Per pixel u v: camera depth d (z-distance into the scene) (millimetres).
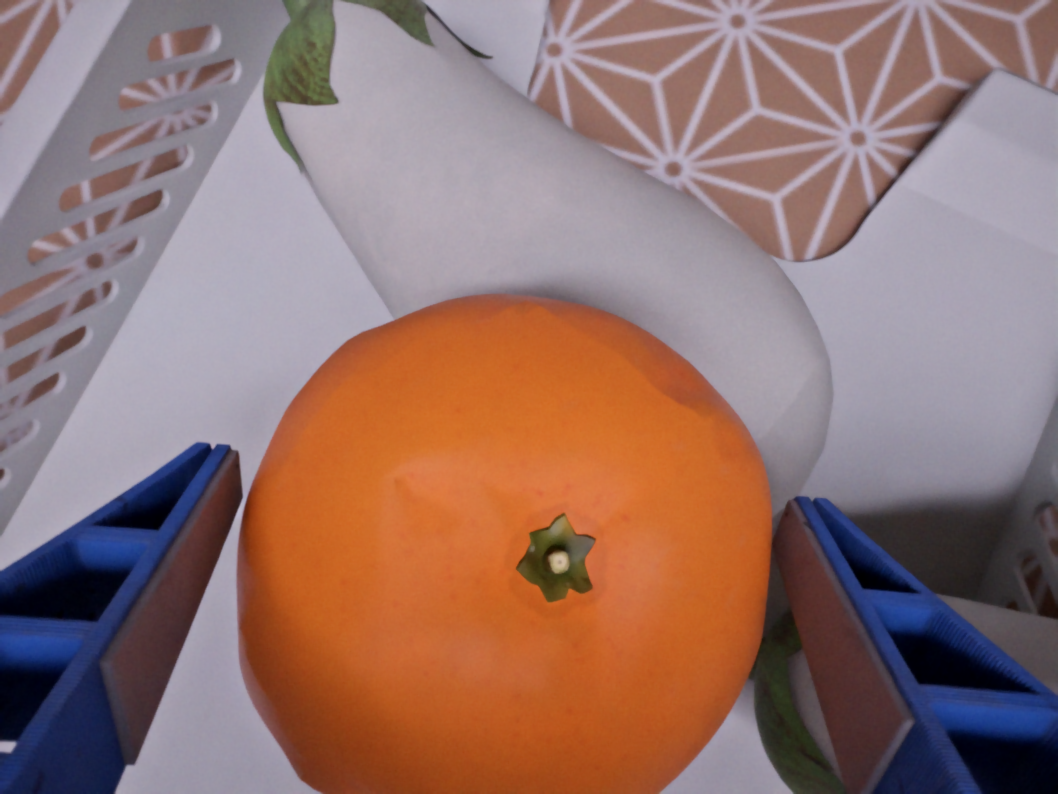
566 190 156
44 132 167
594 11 238
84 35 170
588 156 165
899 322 223
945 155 222
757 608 95
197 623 207
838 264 224
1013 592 203
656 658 87
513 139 165
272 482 92
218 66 232
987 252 226
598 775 87
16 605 76
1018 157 219
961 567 215
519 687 83
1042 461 215
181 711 205
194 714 205
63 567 80
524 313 94
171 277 218
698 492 88
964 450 219
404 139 167
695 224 156
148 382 214
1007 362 222
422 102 169
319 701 84
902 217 226
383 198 168
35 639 69
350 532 84
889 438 219
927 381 221
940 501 217
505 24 230
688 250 150
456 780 83
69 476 211
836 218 232
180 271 218
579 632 85
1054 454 212
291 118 183
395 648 81
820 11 240
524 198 156
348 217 179
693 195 232
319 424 89
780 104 236
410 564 82
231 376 215
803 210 232
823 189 233
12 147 167
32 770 59
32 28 232
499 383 87
